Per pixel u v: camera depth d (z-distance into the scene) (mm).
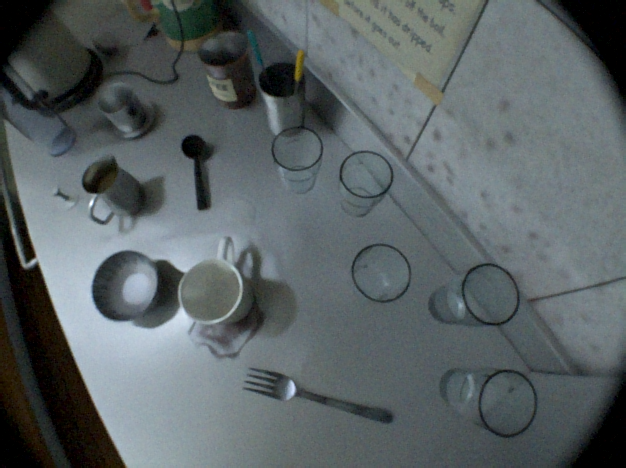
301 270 465
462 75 271
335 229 484
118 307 441
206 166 523
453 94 294
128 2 464
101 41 582
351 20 350
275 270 466
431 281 456
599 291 260
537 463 249
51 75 506
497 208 331
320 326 439
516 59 217
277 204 499
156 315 448
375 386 413
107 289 444
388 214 490
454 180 369
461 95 286
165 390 416
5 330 720
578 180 227
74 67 534
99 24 698
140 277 461
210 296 446
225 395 413
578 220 246
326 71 474
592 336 293
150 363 427
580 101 191
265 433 398
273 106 462
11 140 560
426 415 400
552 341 349
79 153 540
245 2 542
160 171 522
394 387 412
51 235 491
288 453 389
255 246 478
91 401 953
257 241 480
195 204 502
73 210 504
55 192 478
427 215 439
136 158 532
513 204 307
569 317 314
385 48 333
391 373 418
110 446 908
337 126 520
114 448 907
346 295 452
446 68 280
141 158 532
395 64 336
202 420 403
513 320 392
